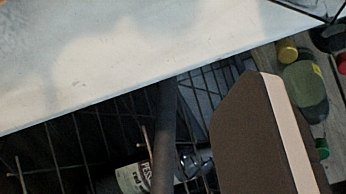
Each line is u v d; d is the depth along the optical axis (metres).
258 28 0.586
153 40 0.599
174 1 0.569
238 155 0.120
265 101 0.115
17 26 0.593
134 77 0.630
